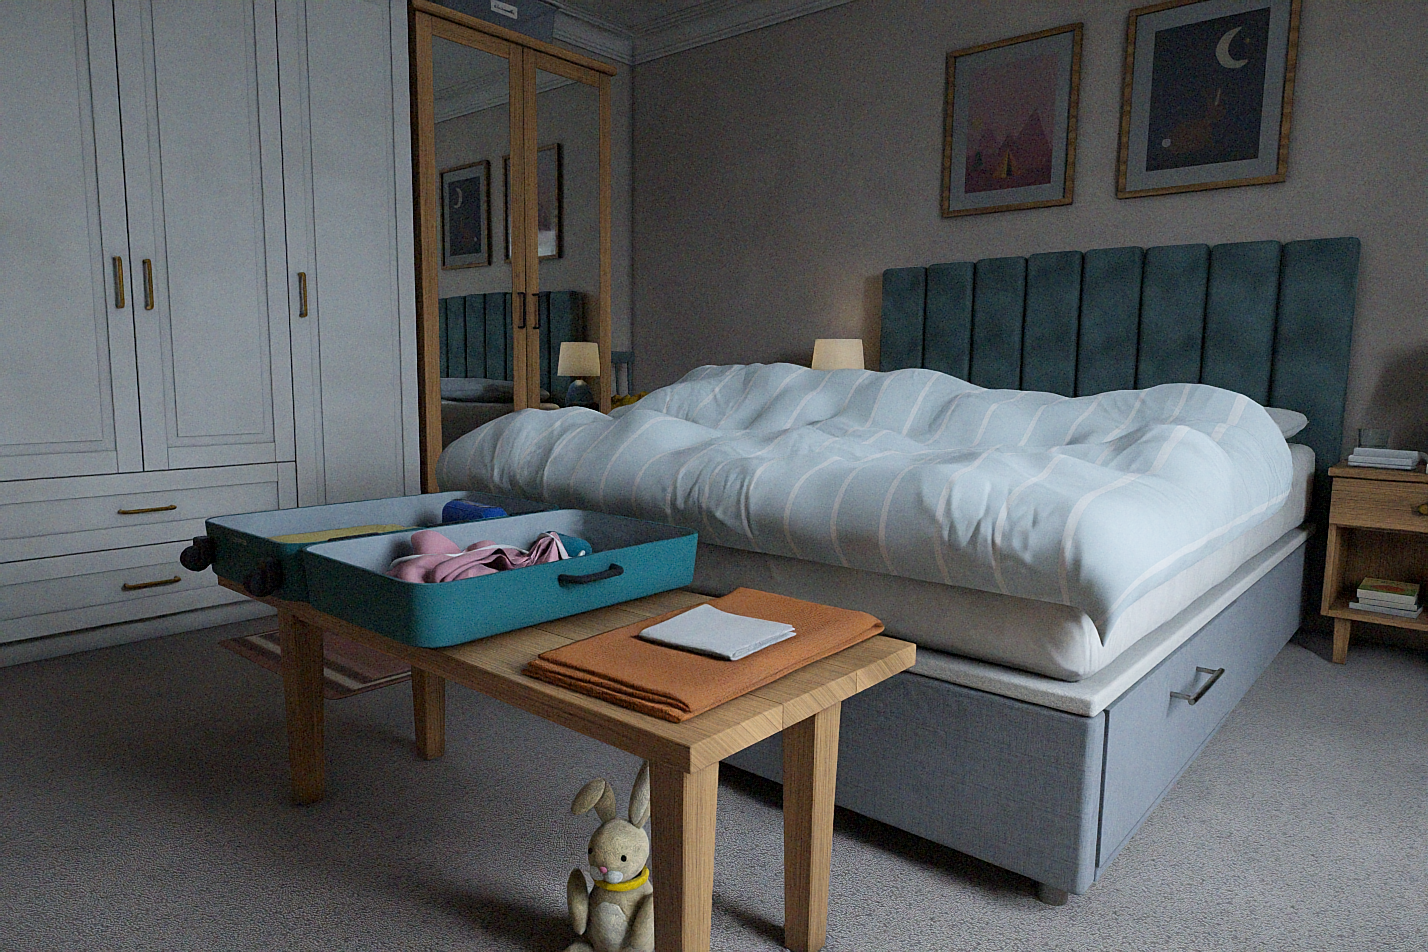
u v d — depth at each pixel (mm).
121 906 1363
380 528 1751
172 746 1930
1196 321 2957
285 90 2762
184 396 2628
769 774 1664
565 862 1498
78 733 1991
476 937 1299
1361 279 2753
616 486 1767
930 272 3547
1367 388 2767
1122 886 1448
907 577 1416
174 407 2616
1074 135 3238
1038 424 2023
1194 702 1535
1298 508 2538
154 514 2601
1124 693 1386
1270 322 2825
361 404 3040
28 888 1406
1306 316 2759
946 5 3527
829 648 1177
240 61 2660
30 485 2368
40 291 2349
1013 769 1354
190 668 2421
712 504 1603
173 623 2720
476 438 2105
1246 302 2858
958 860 1519
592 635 1262
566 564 1294
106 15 2401
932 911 1375
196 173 2599
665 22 4325
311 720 1670
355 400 3023
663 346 4663
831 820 1261
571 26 4293
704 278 4445
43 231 2342
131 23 2445
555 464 1905
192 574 2693
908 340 3633
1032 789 1337
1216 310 2915
